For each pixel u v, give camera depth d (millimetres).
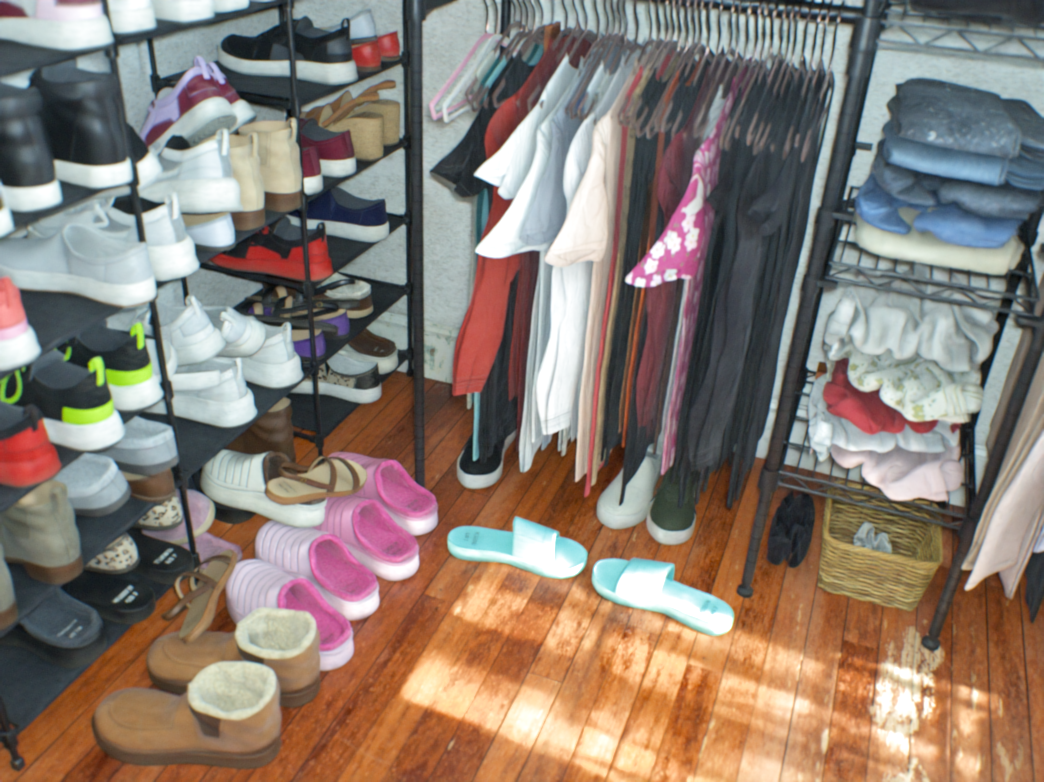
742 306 1451
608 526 1843
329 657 1512
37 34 1143
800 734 1461
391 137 1964
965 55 1606
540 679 1530
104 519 1455
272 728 1346
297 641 1482
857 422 1493
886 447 1505
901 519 1803
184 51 1793
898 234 1376
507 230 1473
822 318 1907
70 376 1346
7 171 1127
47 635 1404
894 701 1524
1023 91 1600
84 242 1370
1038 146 1283
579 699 1499
